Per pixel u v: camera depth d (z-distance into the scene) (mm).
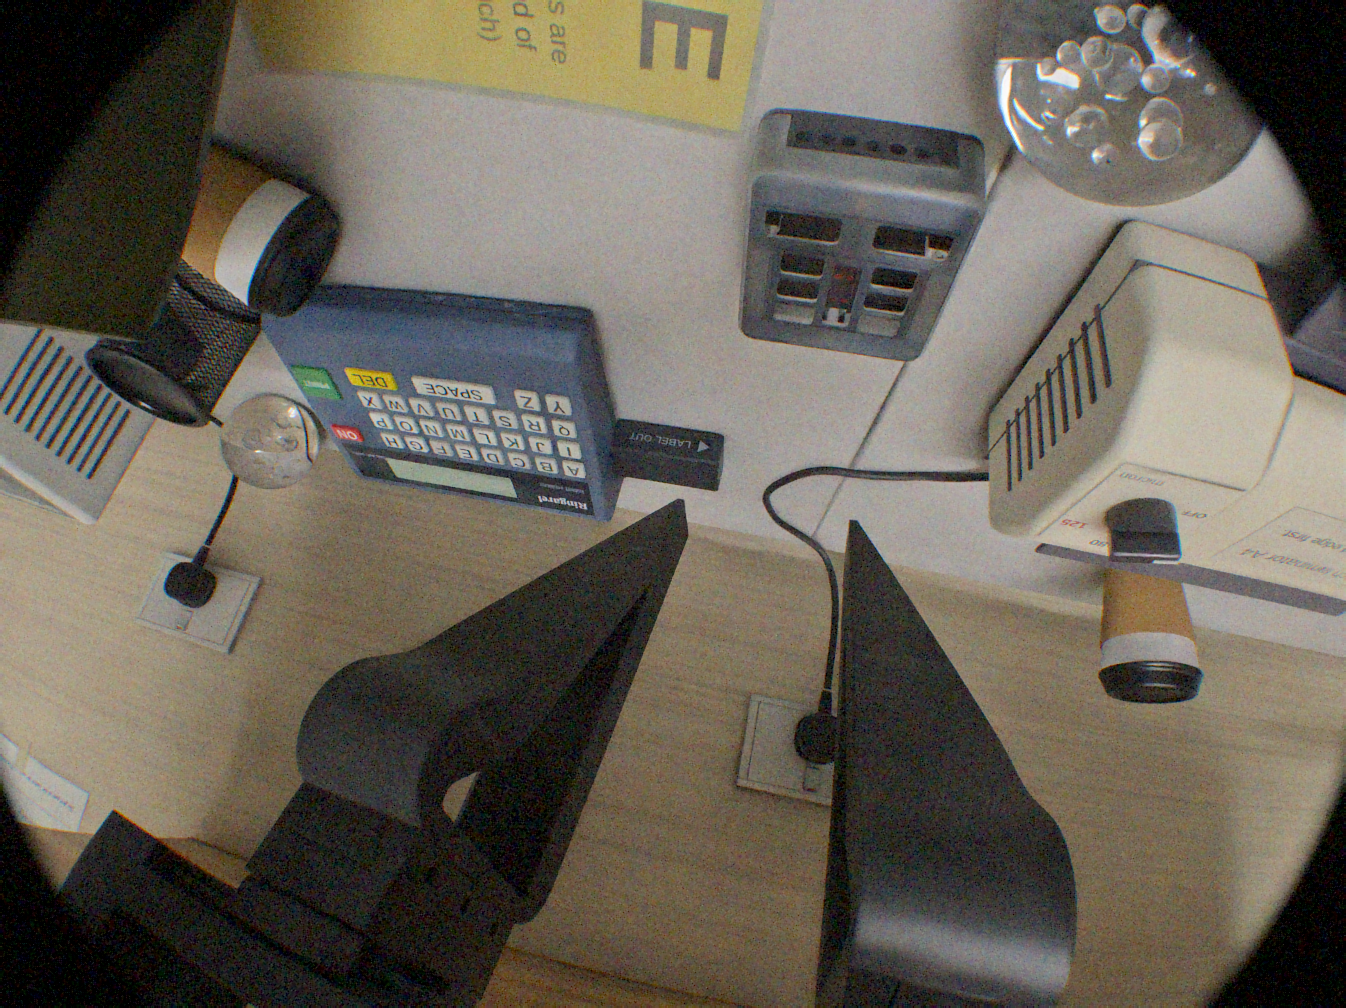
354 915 62
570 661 95
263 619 537
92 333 169
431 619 540
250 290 275
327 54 225
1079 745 499
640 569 112
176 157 153
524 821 102
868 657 85
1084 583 495
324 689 75
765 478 459
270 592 547
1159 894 447
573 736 107
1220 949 423
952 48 185
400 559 562
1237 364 183
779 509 498
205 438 616
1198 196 202
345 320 346
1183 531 228
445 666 85
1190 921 436
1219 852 458
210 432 619
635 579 111
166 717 498
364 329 345
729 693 516
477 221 298
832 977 67
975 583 559
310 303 350
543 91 229
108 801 465
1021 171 216
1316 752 488
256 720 500
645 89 221
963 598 553
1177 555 210
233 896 65
